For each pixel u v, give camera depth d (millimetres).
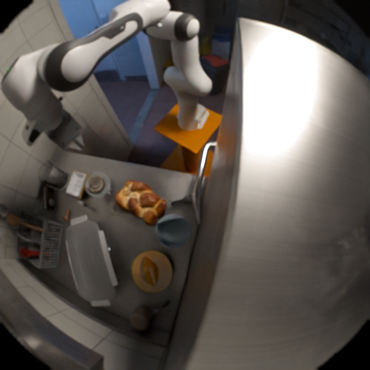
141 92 2152
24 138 249
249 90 87
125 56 1839
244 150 73
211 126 1002
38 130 261
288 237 58
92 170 732
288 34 133
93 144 1138
